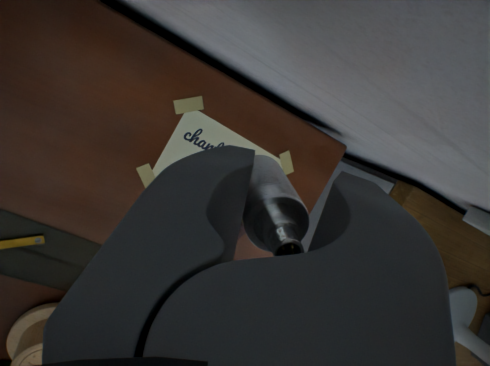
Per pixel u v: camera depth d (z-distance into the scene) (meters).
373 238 0.080
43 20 0.299
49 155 0.339
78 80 0.326
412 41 0.126
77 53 0.318
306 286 0.062
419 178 0.542
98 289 0.054
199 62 0.364
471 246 0.704
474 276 0.754
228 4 0.188
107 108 0.345
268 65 0.289
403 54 0.141
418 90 0.172
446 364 0.052
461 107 0.165
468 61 0.120
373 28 0.132
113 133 0.356
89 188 0.366
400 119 0.245
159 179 0.087
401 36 0.127
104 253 0.061
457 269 0.715
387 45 0.140
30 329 0.368
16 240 0.350
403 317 0.059
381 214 0.093
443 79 0.145
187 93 0.371
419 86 0.166
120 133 0.358
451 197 0.578
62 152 0.343
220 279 0.060
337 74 0.215
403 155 0.398
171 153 0.387
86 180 0.362
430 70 0.143
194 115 0.382
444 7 0.098
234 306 0.055
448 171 0.352
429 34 0.116
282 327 0.053
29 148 0.330
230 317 0.053
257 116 0.412
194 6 0.224
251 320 0.054
